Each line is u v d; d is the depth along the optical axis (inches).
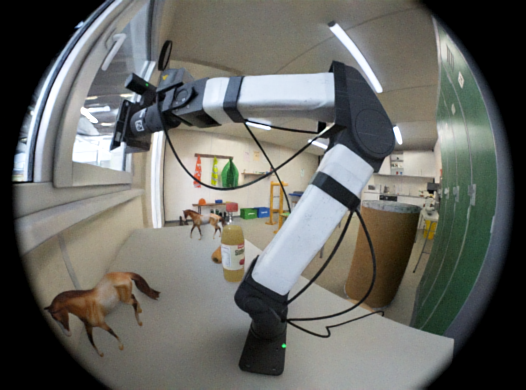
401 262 28.58
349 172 5.72
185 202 133.46
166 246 20.91
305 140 164.27
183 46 31.44
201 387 2.90
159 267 14.67
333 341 6.47
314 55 39.27
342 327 7.61
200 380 3.37
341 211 6.12
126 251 15.92
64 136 3.51
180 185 129.25
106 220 13.80
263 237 107.53
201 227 33.37
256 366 4.85
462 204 11.12
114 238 15.82
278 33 30.18
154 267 14.36
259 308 6.53
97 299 3.29
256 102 6.34
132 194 19.80
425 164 96.69
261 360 5.32
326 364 4.67
